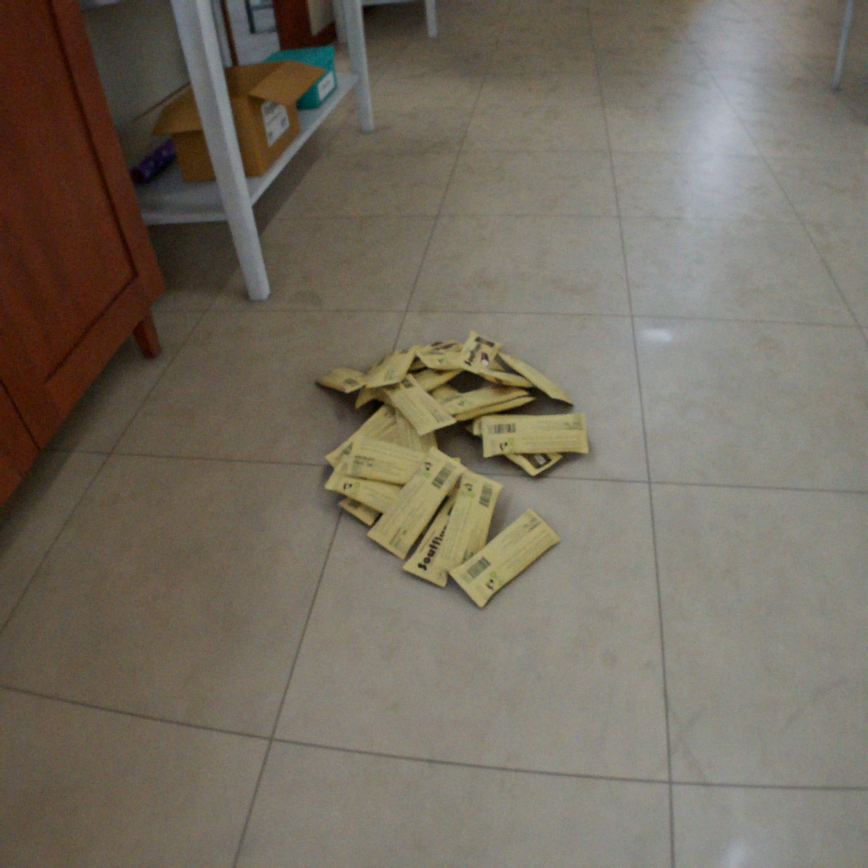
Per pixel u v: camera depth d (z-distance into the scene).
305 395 1.258
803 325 1.299
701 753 0.735
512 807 0.714
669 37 3.089
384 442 1.033
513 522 0.974
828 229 1.581
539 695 0.807
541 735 0.771
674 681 0.803
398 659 0.858
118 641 0.904
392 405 1.153
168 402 1.280
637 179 1.842
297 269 1.610
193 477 1.126
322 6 3.322
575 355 1.280
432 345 1.291
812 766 0.707
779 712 0.758
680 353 1.261
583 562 0.942
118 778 0.762
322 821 0.717
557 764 0.744
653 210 1.696
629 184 1.820
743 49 2.893
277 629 0.903
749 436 1.090
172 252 1.749
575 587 0.914
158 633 0.910
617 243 1.581
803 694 0.770
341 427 1.186
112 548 1.027
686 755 0.736
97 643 0.903
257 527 1.036
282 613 0.921
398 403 1.098
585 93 2.451
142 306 1.254
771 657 0.810
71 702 0.838
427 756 0.764
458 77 2.722
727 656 0.819
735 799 0.693
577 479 1.055
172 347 1.417
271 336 1.410
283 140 1.644
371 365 1.299
